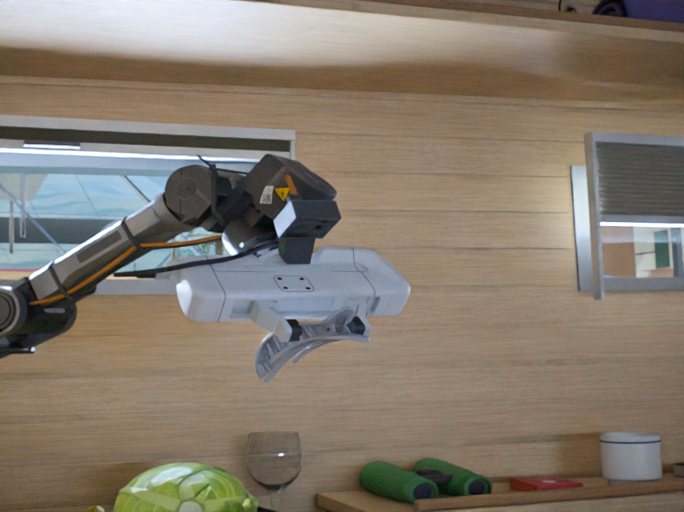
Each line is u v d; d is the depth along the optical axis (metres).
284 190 0.953
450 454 1.561
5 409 1.413
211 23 1.255
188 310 0.867
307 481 1.502
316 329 0.873
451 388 1.575
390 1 1.246
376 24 1.272
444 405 1.574
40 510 1.407
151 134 1.477
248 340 1.508
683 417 1.666
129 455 1.450
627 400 1.651
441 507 1.316
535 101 1.676
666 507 1.420
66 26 1.255
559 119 1.683
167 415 1.470
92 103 1.496
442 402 1.574
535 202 1.652
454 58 1.430
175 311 1.492
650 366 1.664
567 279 1.648
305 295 0.895
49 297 1.096
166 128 1.479
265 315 0.868
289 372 1.522
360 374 1.543
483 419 1.581
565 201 1.666
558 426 1.610
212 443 1.476
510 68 1.488
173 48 1.355
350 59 1.424
